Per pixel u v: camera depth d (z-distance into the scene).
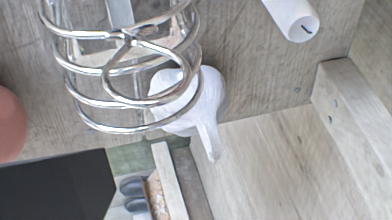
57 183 0.072
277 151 0.786
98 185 0.085
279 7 0.251
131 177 1.932
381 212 0.307
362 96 0.336
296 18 0.241
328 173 0.594
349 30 0.345
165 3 0.278
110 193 0.089
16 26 0.258
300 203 0.722
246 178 1.039
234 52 0.328
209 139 0.293
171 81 0.296
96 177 0.084
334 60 0.362
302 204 0.714
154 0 0.274
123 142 0.373
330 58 0.364
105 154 0.089
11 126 0.256
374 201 0.314
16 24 0.257
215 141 0.295
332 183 0.587
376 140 0.308
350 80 0.347
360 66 0.459
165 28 0.293
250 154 0.963
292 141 0.704
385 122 0.319
